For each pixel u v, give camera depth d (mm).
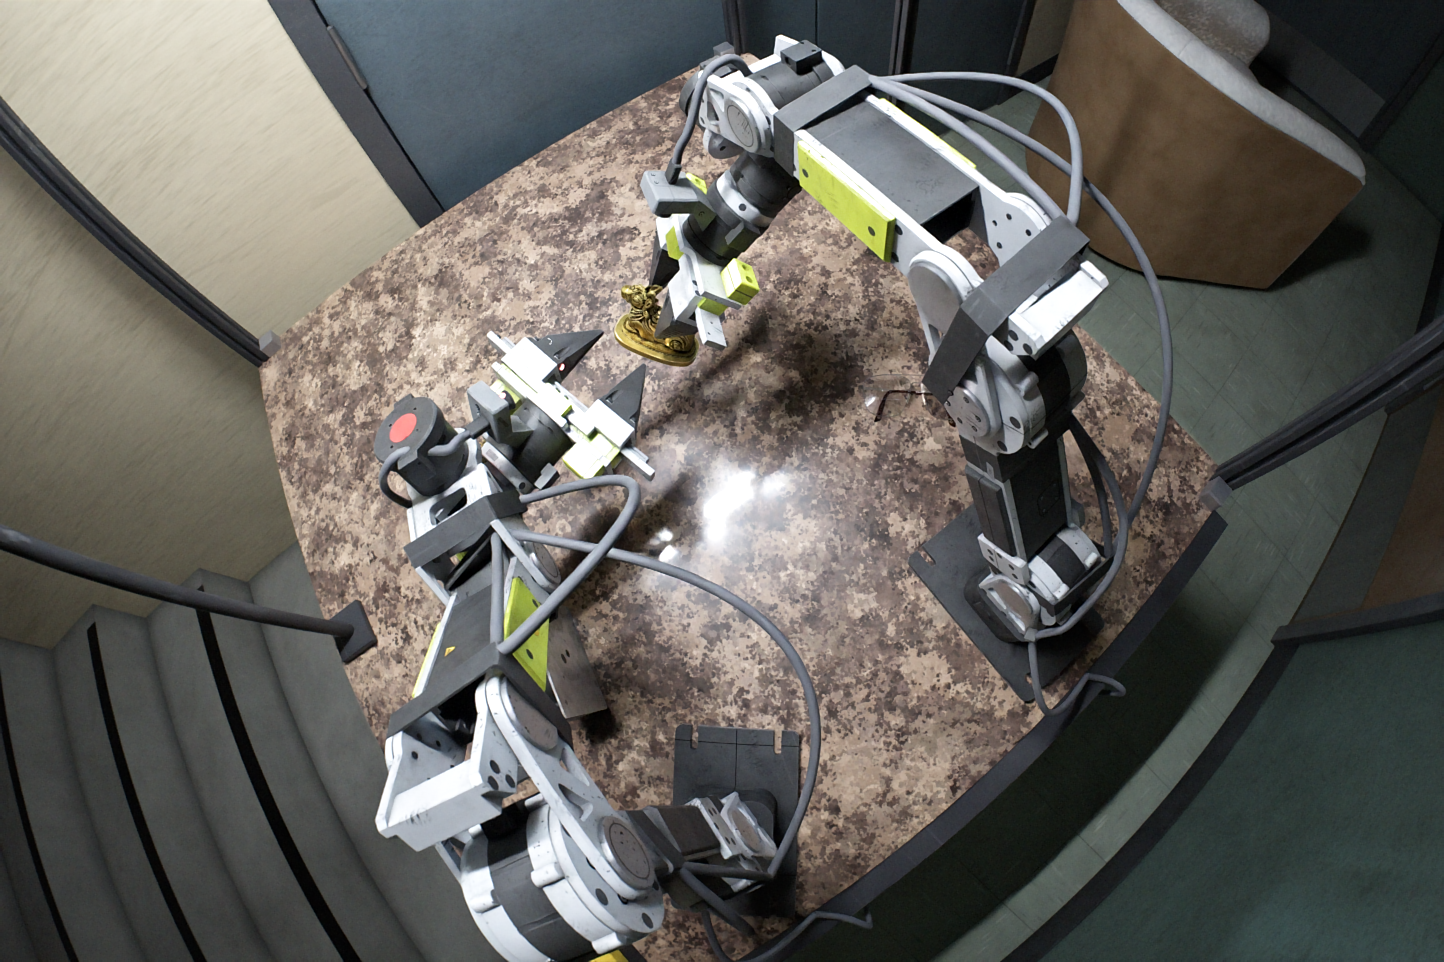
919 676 574
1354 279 1717
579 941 170
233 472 897
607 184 903
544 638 326
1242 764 901
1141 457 683
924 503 666
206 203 597
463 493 403
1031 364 334
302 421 708
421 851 832
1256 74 2298
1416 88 1689
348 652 550
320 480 667
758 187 475
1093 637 583
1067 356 342
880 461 691
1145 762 1068
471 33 762
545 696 262
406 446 370
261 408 878
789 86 381
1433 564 794
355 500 656
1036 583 446
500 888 176
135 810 496
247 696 842
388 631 579
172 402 707
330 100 658
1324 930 389
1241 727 1011
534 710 242
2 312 371
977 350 311
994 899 940
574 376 745
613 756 530
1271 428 1458
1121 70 1265
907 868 473
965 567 620
